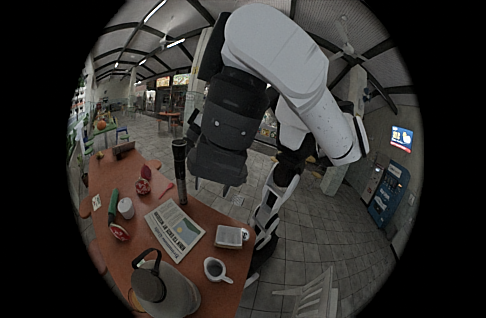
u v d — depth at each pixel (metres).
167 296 0.052
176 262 0.232
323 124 0.117
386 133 1.443
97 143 1.010
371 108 2.193
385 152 1.499
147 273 0.054
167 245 0.272
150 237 0.259
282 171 0.545
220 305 0.149
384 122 1.520
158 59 3.764
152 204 0.400
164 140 2.843
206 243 0.361
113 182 0.316
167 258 0.230
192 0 0.803
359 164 3.083
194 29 2.186
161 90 6.970
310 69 0.067
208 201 1.468
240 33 0.058
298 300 0.271
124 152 0.606
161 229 0.316
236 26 0.054
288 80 0.075
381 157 1.712
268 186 0.629
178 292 0.072
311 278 0.611
